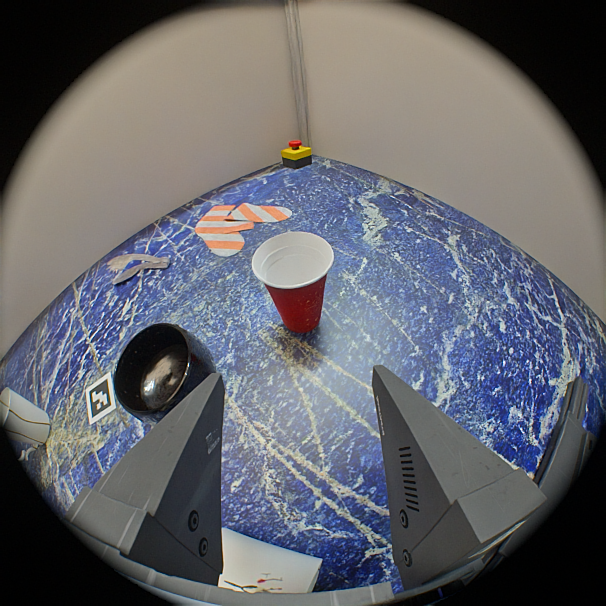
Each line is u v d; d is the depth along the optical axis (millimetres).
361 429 216
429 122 356
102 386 261
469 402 213
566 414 142
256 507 175
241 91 442
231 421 232
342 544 145
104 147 324
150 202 497
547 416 173
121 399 178
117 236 482
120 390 190
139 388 230
